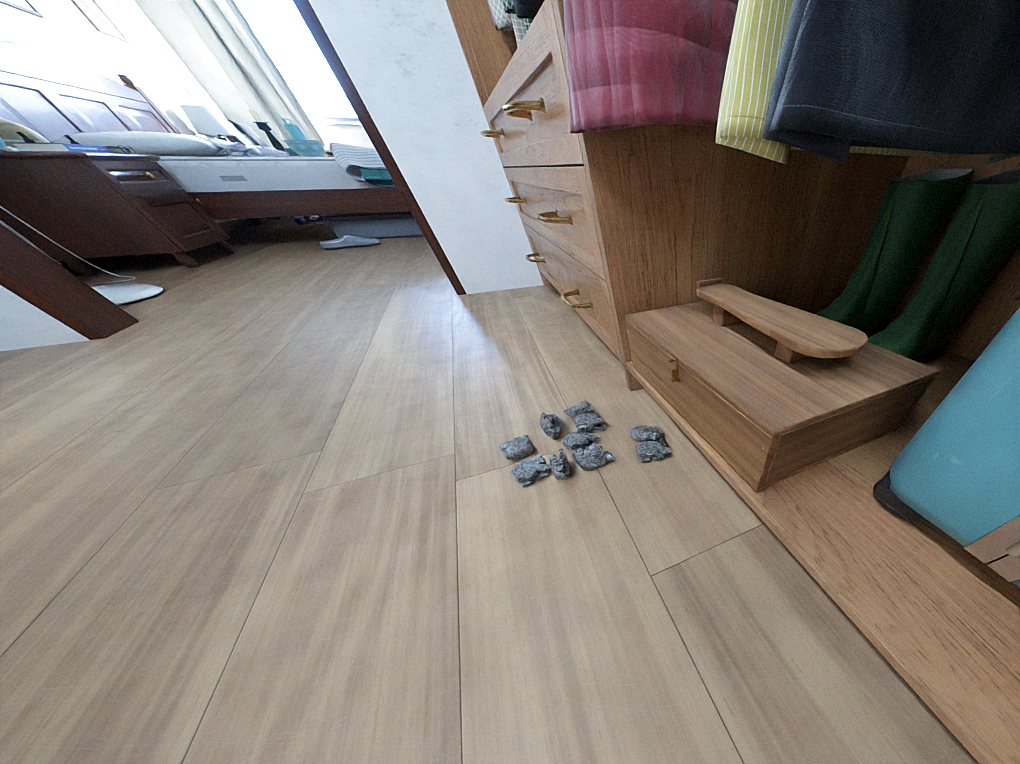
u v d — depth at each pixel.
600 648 0.334
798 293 0.734
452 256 1.177
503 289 1.320
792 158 0.524
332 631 0.347
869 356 0.427
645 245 0.517
